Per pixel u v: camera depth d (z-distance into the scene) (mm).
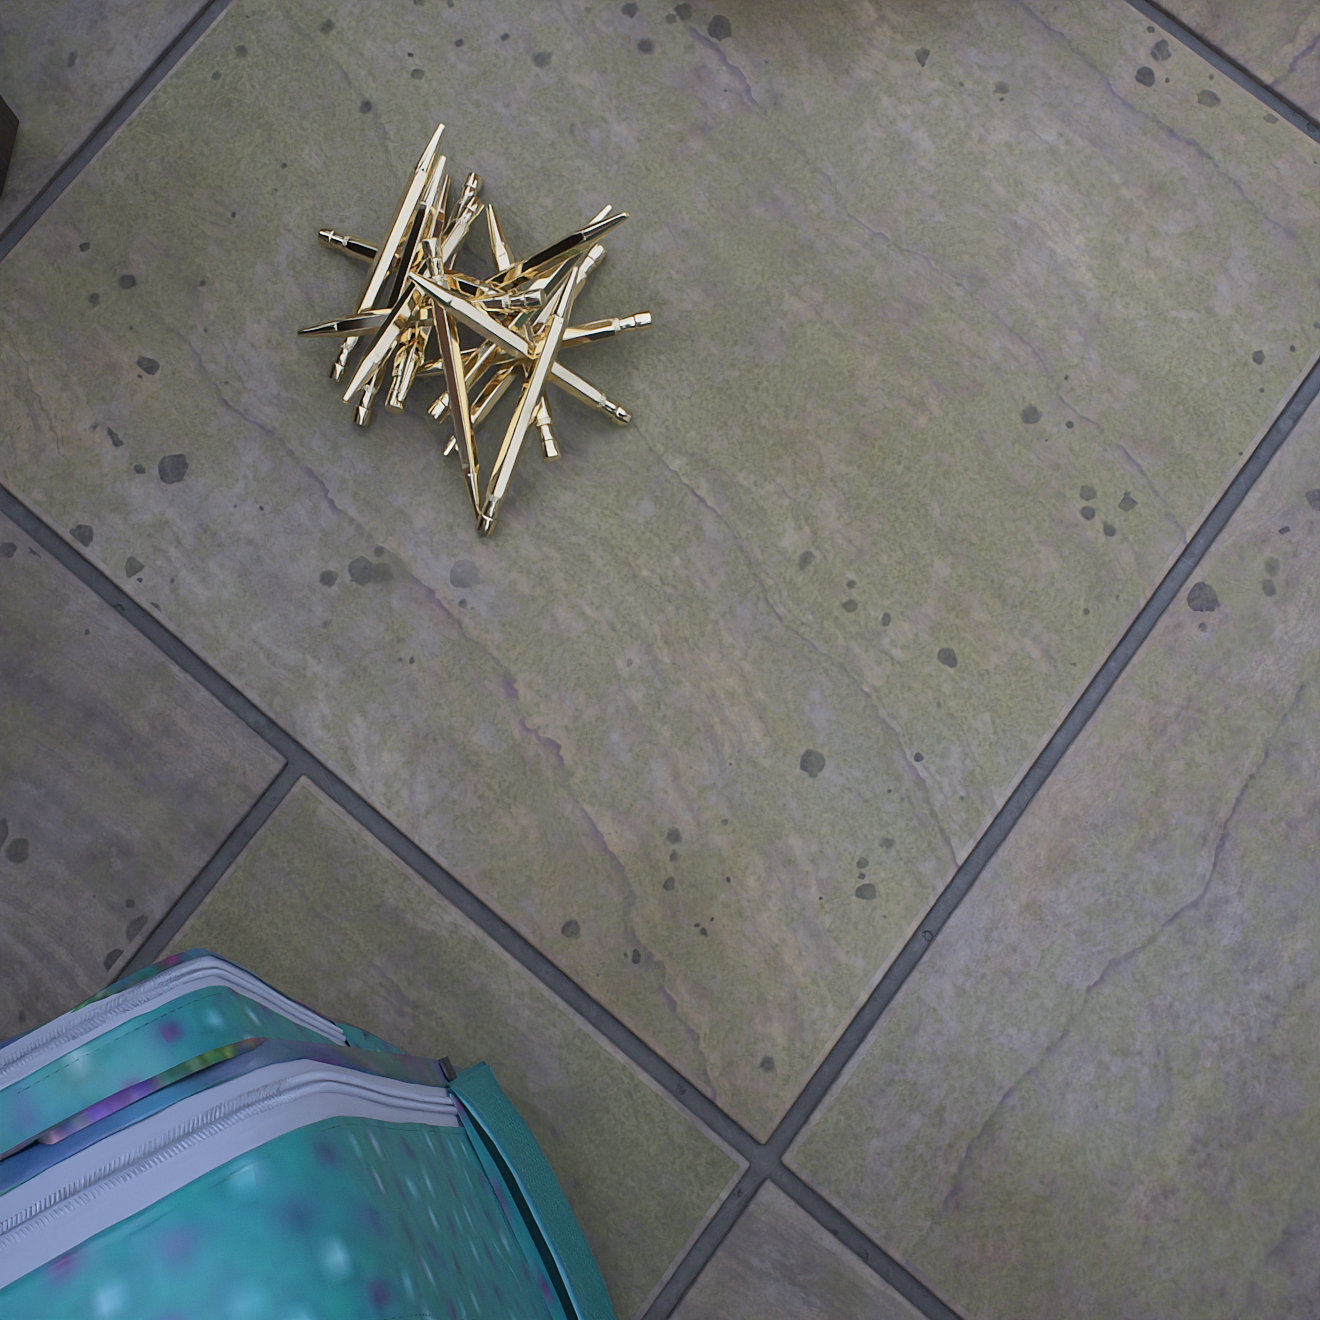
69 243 840
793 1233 751
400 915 777
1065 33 869
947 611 807
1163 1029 770
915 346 833
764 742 794
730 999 771
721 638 804
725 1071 765
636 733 795
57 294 835
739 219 846
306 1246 371
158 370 828
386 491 817
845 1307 745
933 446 824
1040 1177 757
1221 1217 754
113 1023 464
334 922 776
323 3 866
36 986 769
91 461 818
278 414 824
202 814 785
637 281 838
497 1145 602
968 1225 752
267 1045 425
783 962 774
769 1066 764
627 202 848
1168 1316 746
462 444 795
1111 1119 762
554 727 795
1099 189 852
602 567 810
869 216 847
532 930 776
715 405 826
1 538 810
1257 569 813
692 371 829
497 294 779
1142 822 788
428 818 786
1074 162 854
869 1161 757
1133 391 831
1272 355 835
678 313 836
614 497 816
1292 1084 766
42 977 770
